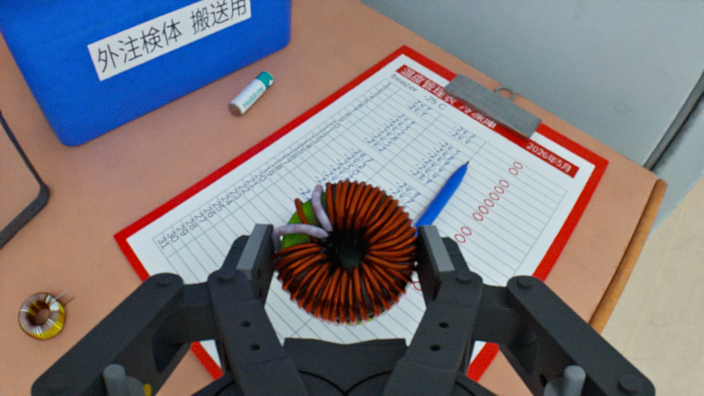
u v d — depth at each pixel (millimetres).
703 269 1016
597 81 405
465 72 438
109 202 284
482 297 119
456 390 78
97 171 304
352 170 328
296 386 71
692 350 824
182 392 188
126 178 303
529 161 342
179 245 262
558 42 423
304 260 145
